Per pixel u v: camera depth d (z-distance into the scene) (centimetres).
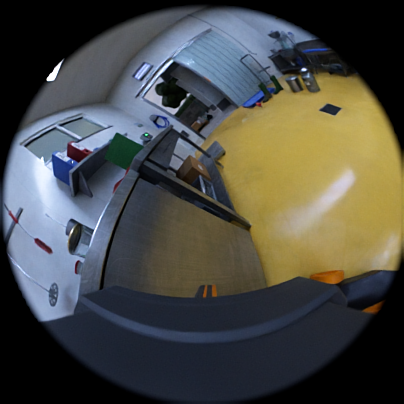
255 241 81.8
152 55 84.4
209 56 110.4
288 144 86.1
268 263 66.1
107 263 15.2
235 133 176.2
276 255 64.4
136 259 20.3
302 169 69.2
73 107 58.5
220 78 162.3
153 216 30.6
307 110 69.8
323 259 38.5
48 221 25.6
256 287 41.1
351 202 32.1
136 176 32.3
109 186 79.9
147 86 153.2
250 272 45.4
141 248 22.7
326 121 50.1
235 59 114.8
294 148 79.5
